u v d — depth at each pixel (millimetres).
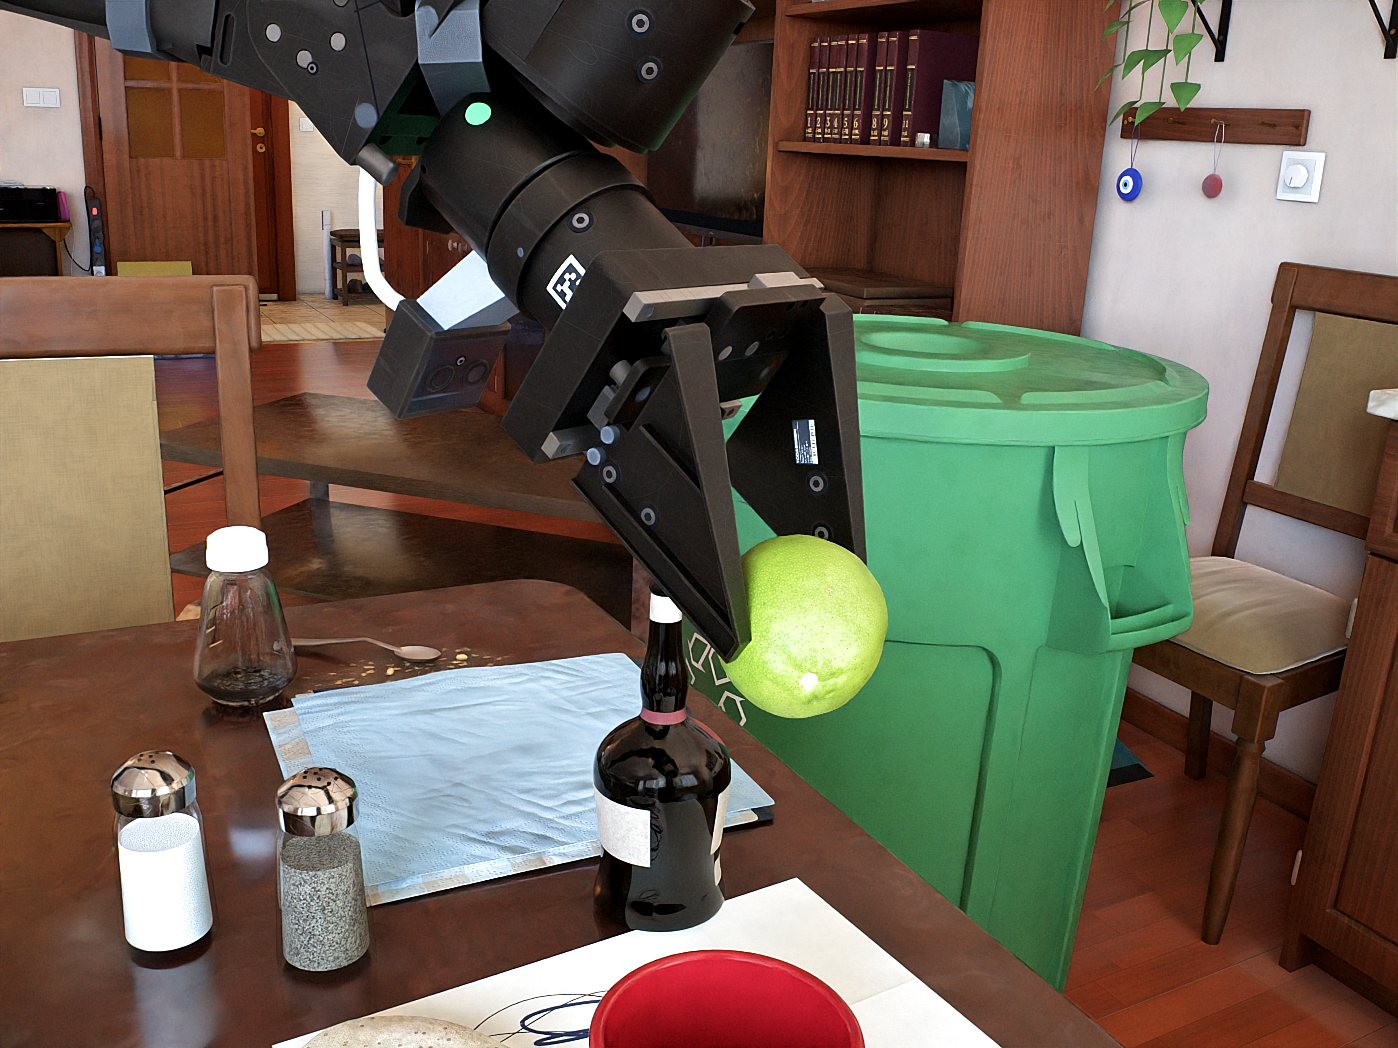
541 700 780
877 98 2692
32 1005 493
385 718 740
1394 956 1605
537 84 404
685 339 359
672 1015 388
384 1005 507
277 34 411
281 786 510
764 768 718
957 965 551
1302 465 2052
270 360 6001
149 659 819
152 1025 487
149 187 5989
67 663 806
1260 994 1733
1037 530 1328
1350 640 1623
